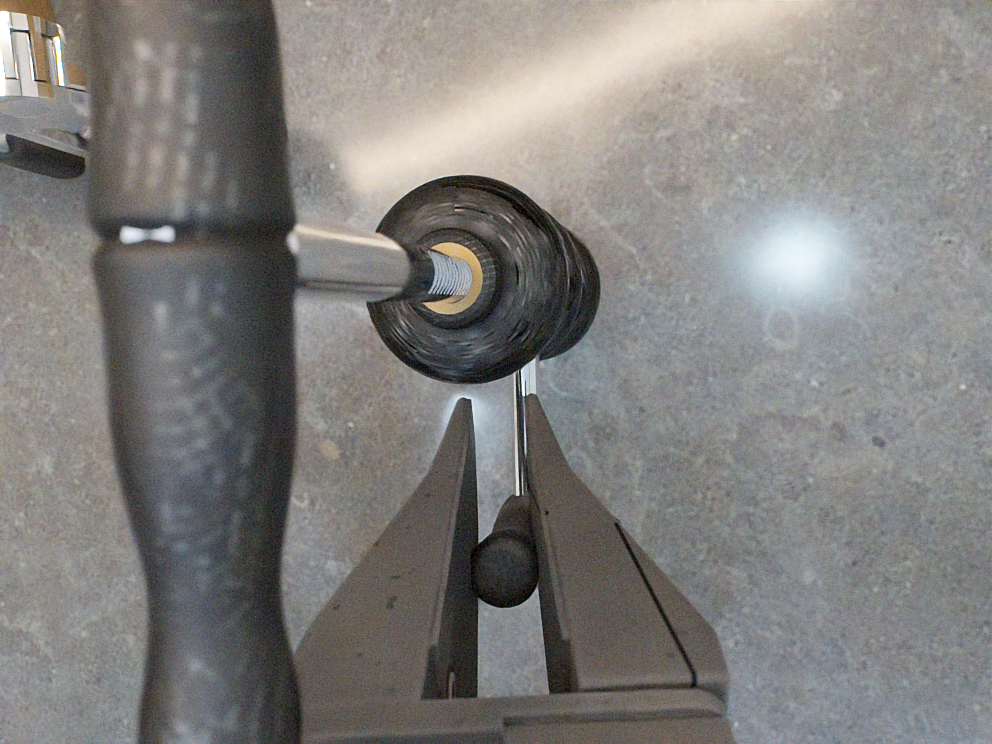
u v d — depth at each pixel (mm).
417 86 284
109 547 320
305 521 304
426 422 293
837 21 259
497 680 296
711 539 279
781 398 271
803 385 269
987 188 255
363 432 298
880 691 273
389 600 126
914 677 271
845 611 273
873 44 258
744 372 272
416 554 134
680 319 275
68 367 317
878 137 259
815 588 274
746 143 266
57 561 324
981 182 255
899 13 256
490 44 278
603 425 282
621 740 104
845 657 274
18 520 326
